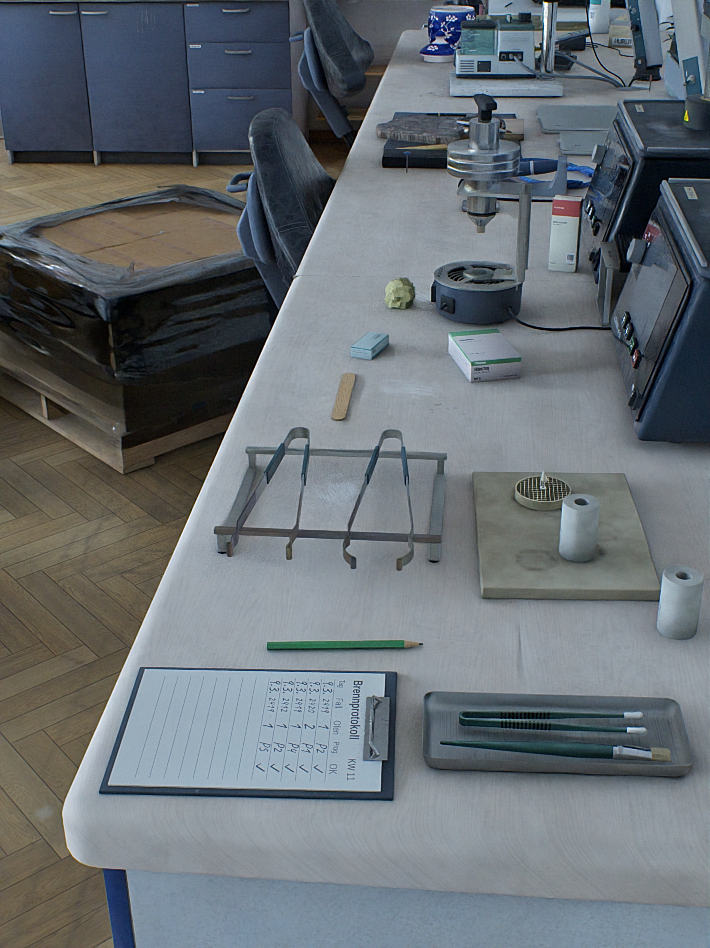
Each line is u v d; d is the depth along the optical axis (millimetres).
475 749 988
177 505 3325
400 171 2666
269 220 2566
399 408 1574
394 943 978
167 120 6580
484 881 911
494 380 1650
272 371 1686
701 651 1103
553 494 1317
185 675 1073
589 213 2120
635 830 907
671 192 1616
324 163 6726
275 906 972
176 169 6647
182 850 926
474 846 904
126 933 1006
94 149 6691
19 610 2883
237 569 1235
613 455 1449
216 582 1214
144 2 6311
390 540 1236
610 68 3788
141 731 1006
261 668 1088
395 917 965
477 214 1794
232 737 999
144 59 6444
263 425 1533
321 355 1735
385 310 1895
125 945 1013
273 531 1245
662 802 932
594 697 1023
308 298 1948
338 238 2233
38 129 6670
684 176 1857
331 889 958
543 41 3441
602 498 1327
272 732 1004
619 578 1186
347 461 1443
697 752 982
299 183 2615
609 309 1817
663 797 937
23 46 6473
